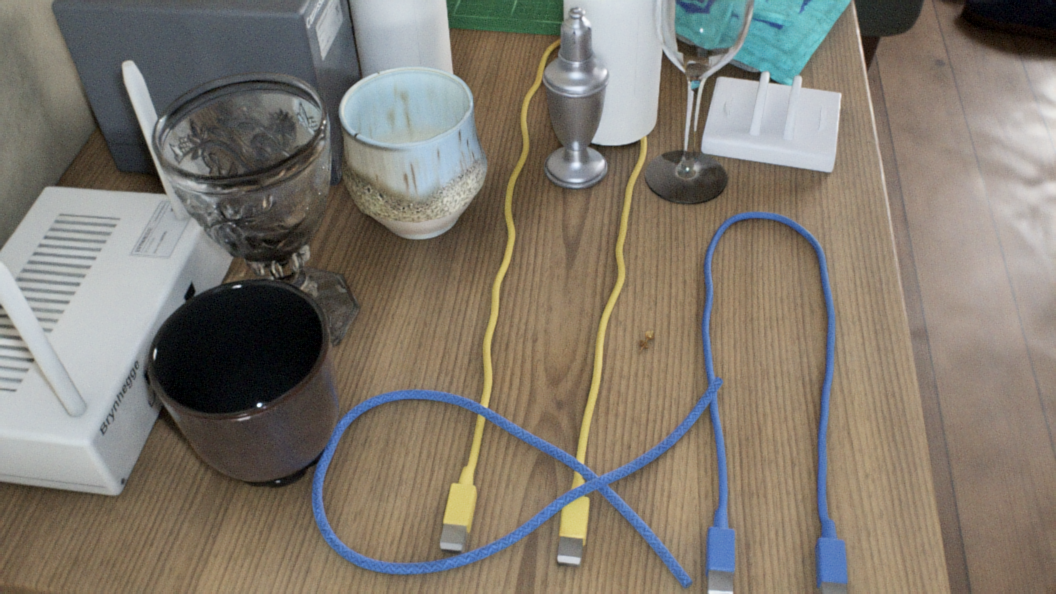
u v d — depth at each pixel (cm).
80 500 53.2
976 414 130.6
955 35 193.0
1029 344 138.6
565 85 63.9
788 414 55.8
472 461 53.8
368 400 56.7
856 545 50.1
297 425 48.2
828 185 69.2
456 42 82.9
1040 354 137.3
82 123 74.8
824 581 47.8
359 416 56.6
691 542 50.5
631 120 71.0
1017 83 181.5
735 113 72.7
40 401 50.9
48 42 69.6
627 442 54.9
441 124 67.3
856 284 62.6
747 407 56.3
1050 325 140.9
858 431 54.9
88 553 50.9
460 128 60.0
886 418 55.4
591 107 65.1
